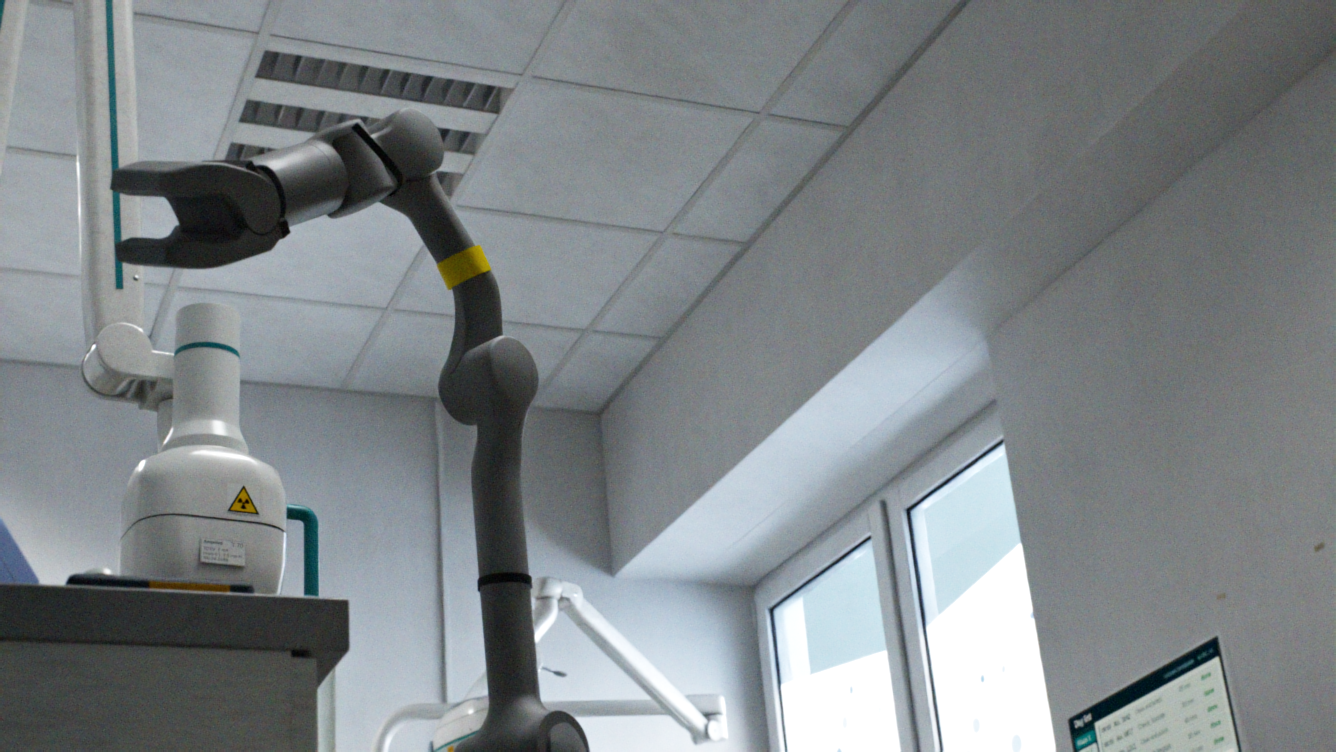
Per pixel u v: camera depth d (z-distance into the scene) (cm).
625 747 563.8
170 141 441.0
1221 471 363.3
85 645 121.2
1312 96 348.9
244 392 562.9
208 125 436.2
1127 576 387.6
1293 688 339.9
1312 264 344.9
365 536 559.1
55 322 518.9
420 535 566.1
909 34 426.1
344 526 557.8
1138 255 393.7
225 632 124.7
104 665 121.2
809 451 502.6
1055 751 443.9
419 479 573.5
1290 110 354.1
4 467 525.6
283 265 500.1
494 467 167.9
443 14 404.7
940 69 424.9
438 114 440.1
